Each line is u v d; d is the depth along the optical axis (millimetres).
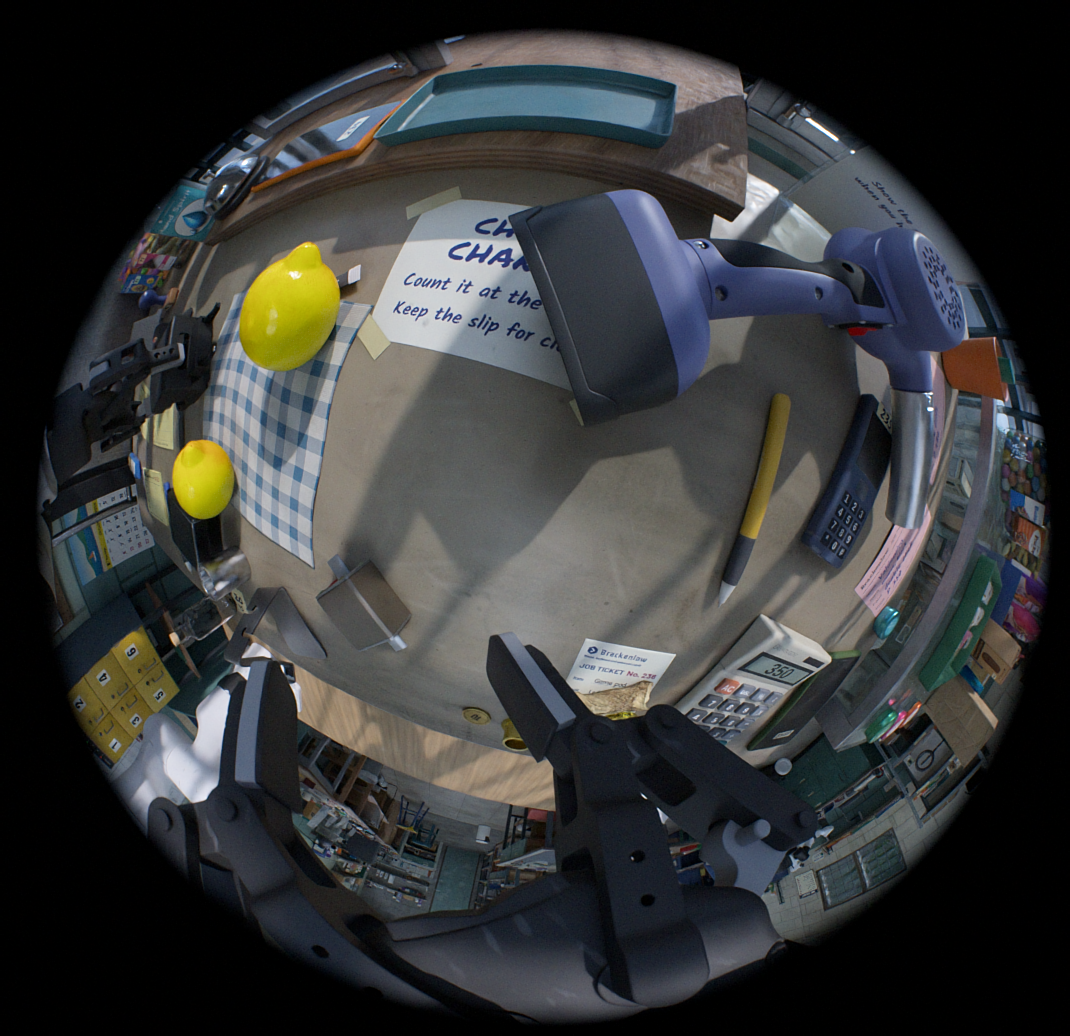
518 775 458
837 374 113
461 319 127
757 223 84
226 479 146
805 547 153
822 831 830
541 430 145
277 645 235
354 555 180
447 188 93
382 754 496
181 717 449
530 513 160
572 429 144
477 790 512
